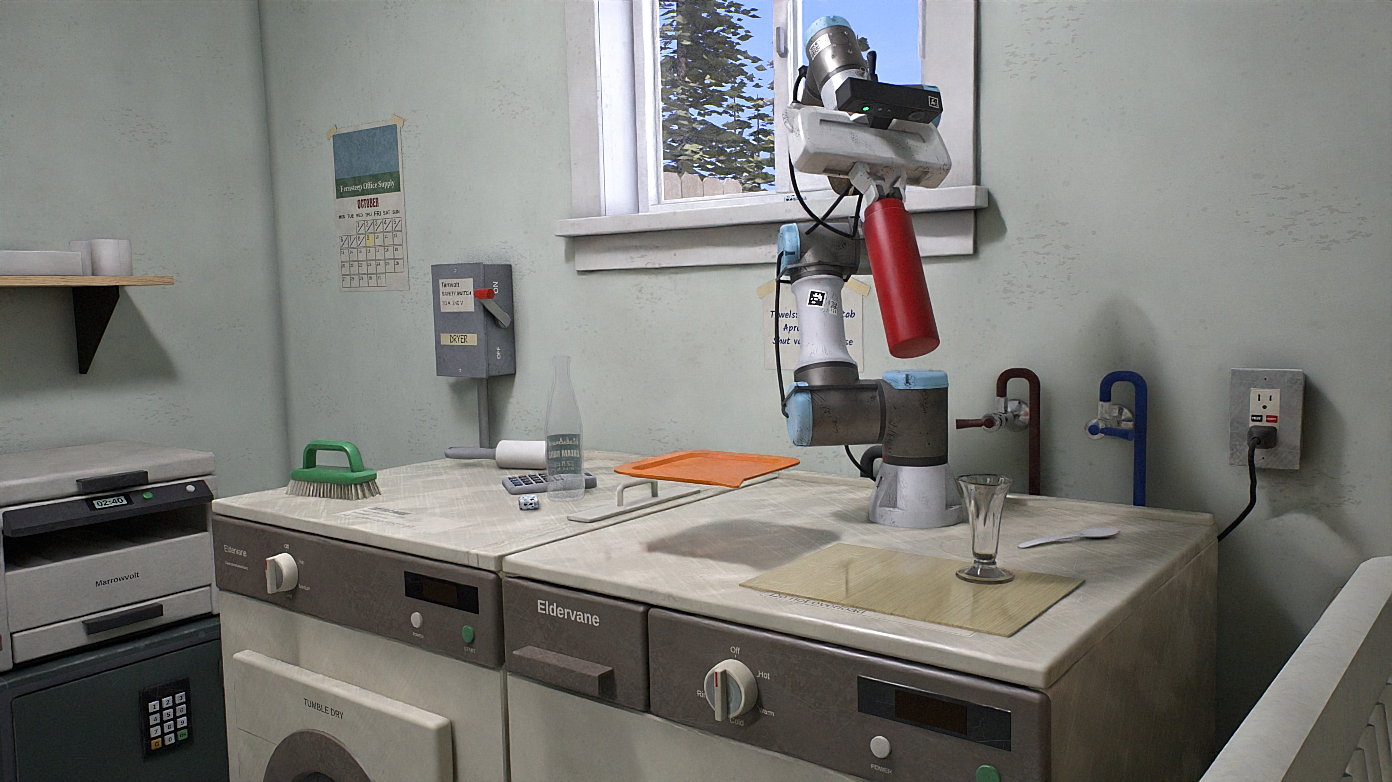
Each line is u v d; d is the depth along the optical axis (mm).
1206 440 1461
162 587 2188
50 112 2390
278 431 2851
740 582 1162
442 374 2311
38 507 1999
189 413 2659
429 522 1507
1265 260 1398
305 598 1572
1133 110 1479
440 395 2463
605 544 1351
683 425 2025
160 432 2605
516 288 2273
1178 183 1453
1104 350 1532
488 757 1355
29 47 2355
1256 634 1446
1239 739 429
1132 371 1473
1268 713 452
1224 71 1407
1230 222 1418
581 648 1224
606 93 2084
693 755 1142
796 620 1041
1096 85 1506
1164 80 1452
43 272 2179
